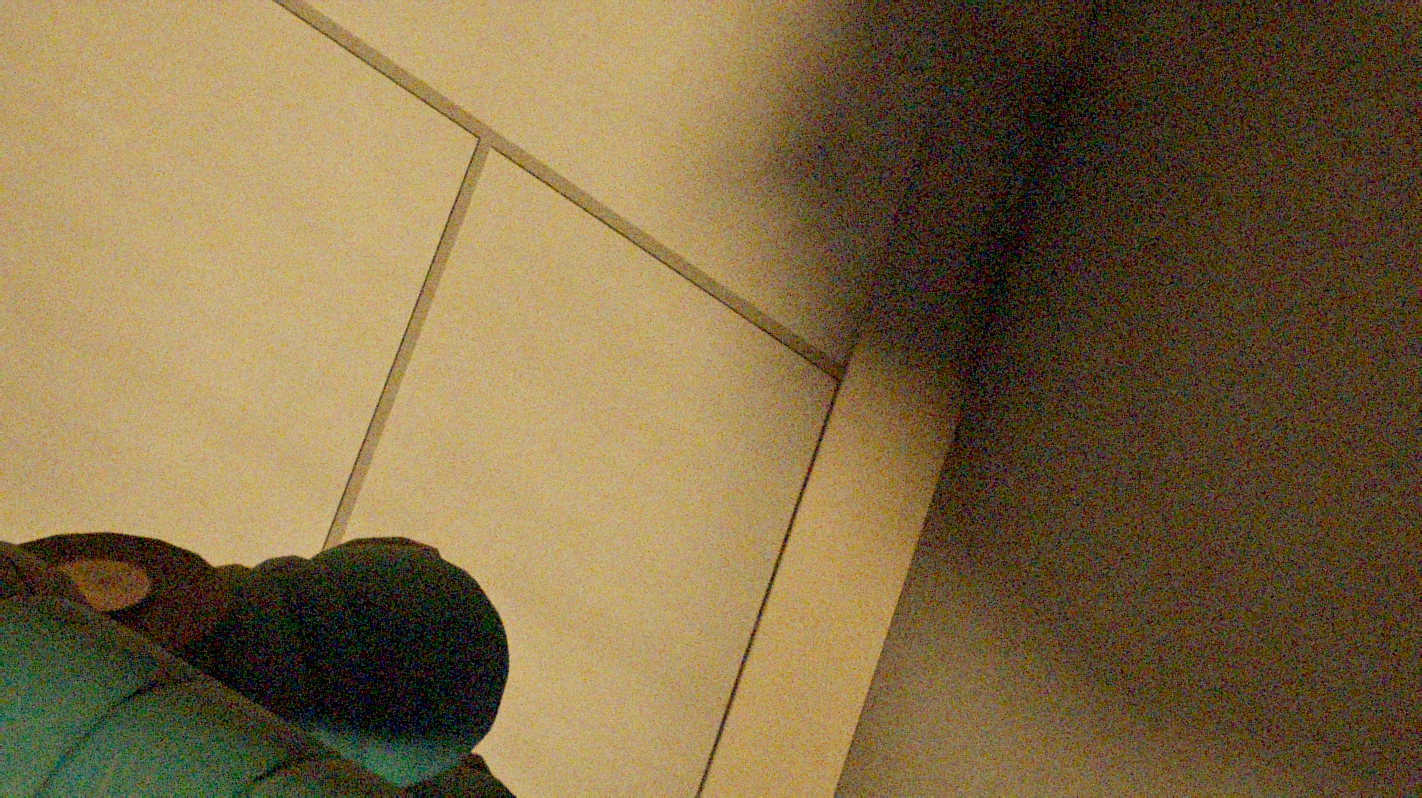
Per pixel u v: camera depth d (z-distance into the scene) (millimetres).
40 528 516
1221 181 602
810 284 610
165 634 199
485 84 568
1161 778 554
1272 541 559
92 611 161
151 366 528
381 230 554
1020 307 623
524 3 573
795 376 608
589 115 581
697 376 594
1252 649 552
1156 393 591
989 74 649
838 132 615
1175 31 627
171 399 530
